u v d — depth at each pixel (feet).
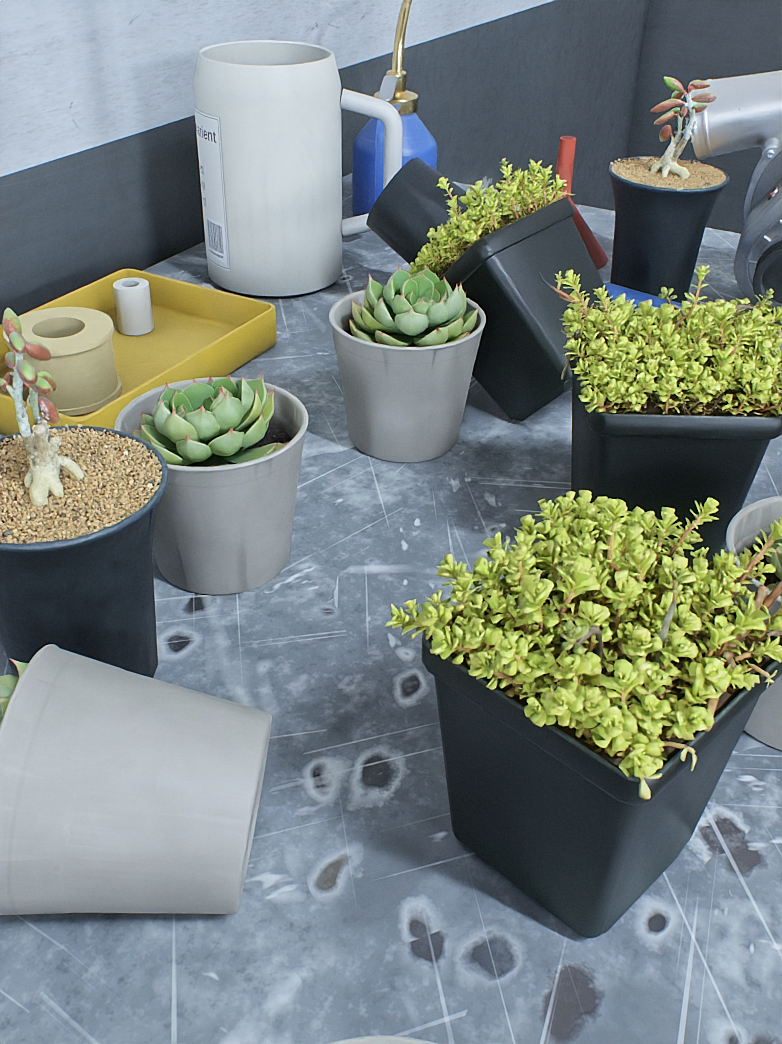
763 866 1.262
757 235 2.527
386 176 2.668
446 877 1.238
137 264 2.911
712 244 3.112
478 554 1.781
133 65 2.678
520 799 1.109
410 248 2.452
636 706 0.944
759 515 1.456
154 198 2.893
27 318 2.161
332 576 1.720
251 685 1.502
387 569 1.740
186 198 3.013
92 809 1.039
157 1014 1.090
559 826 1.078
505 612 1.030
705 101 2.451
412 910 1.200
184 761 1.074
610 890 1.088
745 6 5.936
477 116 4.562
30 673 1.093
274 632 1.600
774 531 1.080
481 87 4.513
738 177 6.405
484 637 1.019
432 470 2.005
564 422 2.176
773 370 1.516
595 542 1.128
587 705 0.928
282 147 2.469
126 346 2.411
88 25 2.511
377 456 2.029
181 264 2.878
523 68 4.847
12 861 1.031
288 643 1.580
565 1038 1.078
